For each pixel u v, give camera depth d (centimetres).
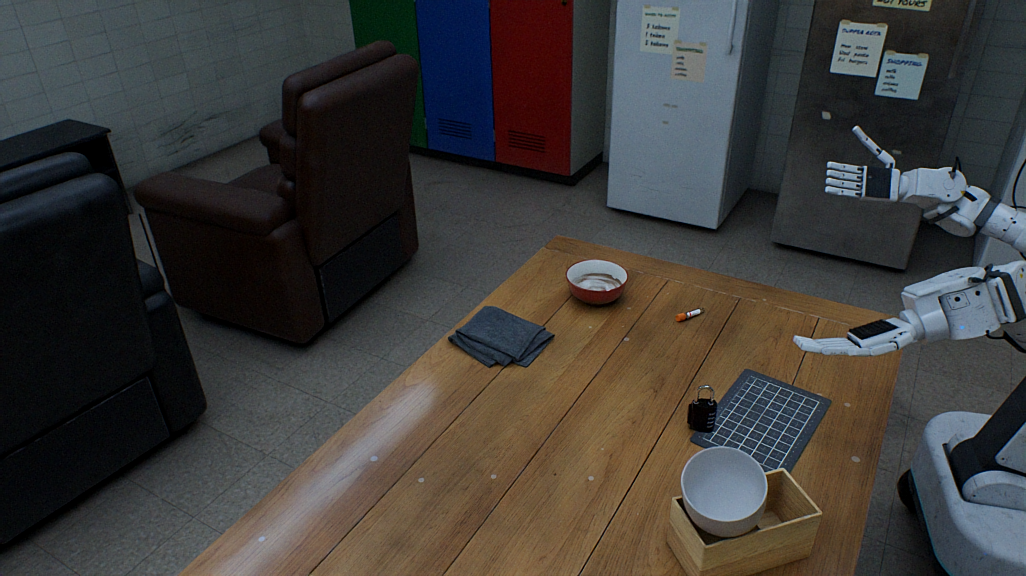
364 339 297.6
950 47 274.6
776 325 166.2
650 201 372.7
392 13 421.7
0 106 367.2
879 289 318.2
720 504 109.0
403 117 286.8
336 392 269.3
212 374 280.7
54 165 180.0
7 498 201.8
